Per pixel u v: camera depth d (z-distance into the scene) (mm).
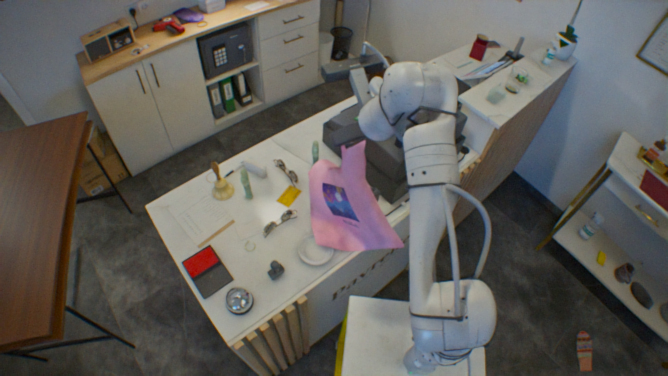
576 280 2045
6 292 978
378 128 589
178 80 2032
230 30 2115
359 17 2892
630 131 1655
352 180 916
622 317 1869
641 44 1396
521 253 2162
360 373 972
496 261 2117
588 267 1868
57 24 1566
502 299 1955
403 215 1208
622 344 1752
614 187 1525
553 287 2012
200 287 986
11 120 2586
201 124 2392
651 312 1671
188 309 1787
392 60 2855
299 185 1255
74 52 1740
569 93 1886
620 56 1515
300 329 1263
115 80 1722
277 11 2194
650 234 1782
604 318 1868
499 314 1895
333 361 1692
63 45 1663
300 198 1220
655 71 1399
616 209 1938
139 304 1763
